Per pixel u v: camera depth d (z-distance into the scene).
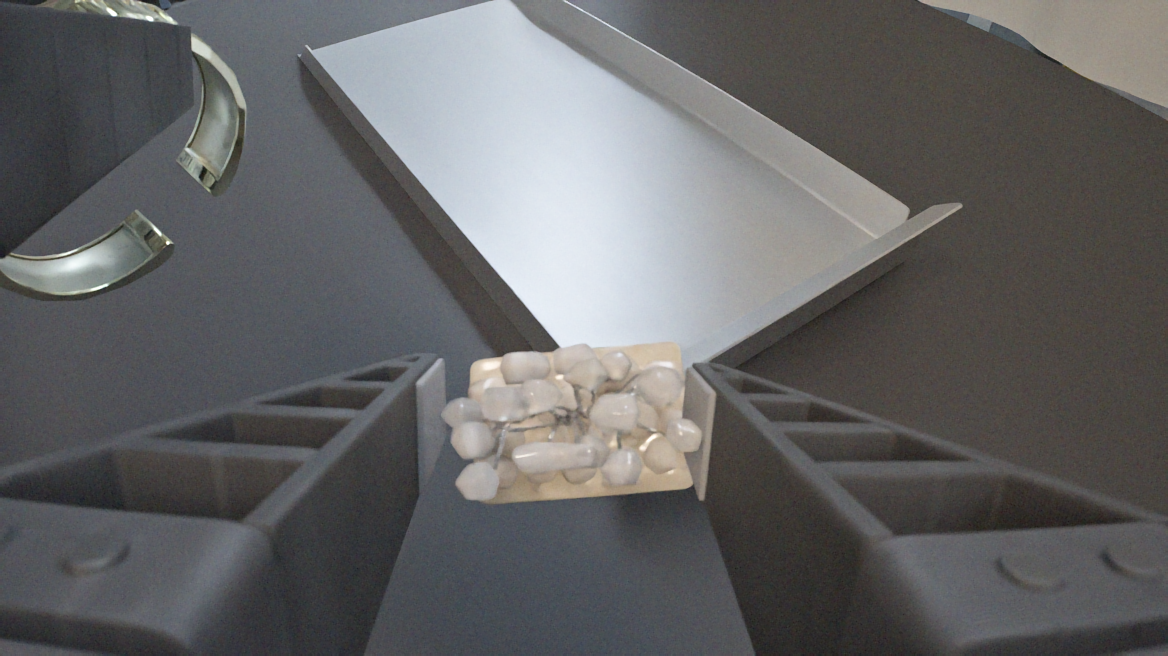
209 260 0.282
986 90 0.398
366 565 0.069
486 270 0.251
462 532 0.197
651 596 0.184
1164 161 0.349
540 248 0.284
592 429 0.123
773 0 0.490
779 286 0.269
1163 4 0.362
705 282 0.270
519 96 0.376
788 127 0.357
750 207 0.305
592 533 0.197
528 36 0.434
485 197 0.309
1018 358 0.244
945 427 0.222
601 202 0.307
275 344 0.248
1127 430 0.220
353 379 0.093
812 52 0.426
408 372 0.096
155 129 0.107
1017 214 0.307
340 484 0.060
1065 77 0.419
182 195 0.316
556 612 0.181
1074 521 0.055
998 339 0.251
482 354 0.245
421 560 0.191
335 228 0.296
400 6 0.479
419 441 0.096
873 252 0.226
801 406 0.090
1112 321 0.258
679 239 0.289
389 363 0.102
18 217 0.069
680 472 0.120
